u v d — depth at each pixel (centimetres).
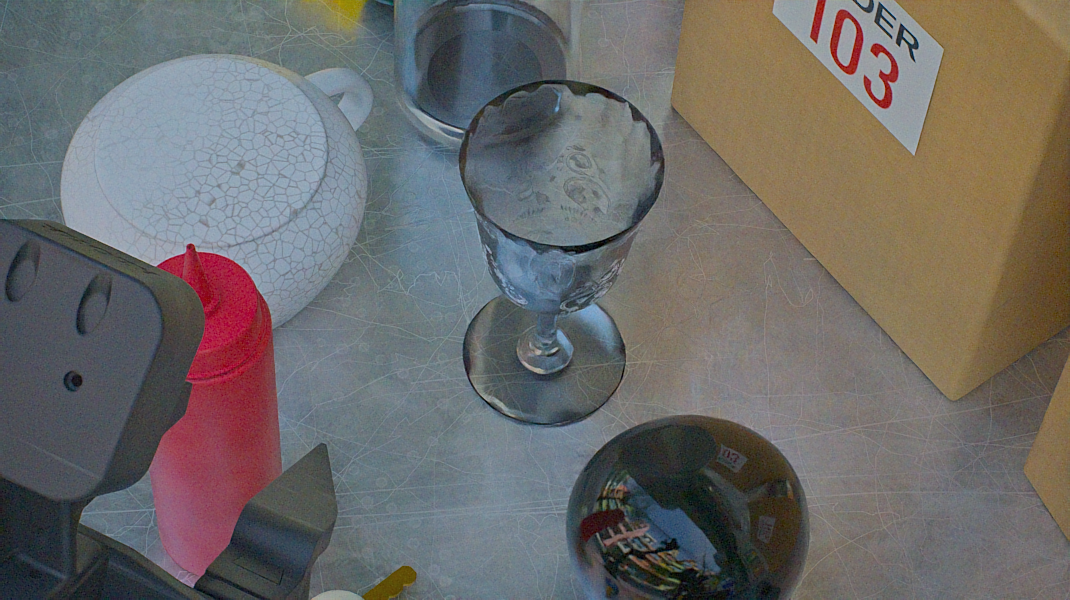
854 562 112.5
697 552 102.4
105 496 112.8
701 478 103.5
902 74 106.2
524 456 114.6
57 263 52.3
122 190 111.5
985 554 113.0
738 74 117.7
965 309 111.5
